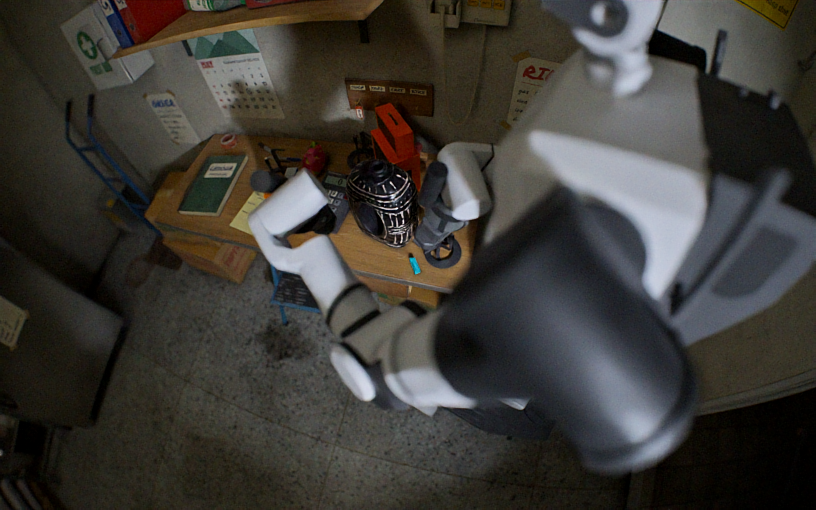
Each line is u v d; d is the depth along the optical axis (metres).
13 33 0.636
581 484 1.103
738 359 0.723
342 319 0.406
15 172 0.960
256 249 0.893
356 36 0.739
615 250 0.186
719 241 0.188
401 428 1.293
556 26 0.600
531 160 0.228
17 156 0.953
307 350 1.484
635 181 0.188
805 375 0.431
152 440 1.189
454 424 1.295
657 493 1.013
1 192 0.880
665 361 0.133
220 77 0.918
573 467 1.150
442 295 1.526
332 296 0.412
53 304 0.945
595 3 0.160
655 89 0.232
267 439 1.253
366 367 0.335
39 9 0.571
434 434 1.275
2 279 0.657
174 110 1.094
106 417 1.213
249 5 0.545
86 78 0.958
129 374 1.368
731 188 0.156
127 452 1.128
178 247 1.460
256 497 1.102
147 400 1.301
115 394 1.294
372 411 1.334
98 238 1.708
